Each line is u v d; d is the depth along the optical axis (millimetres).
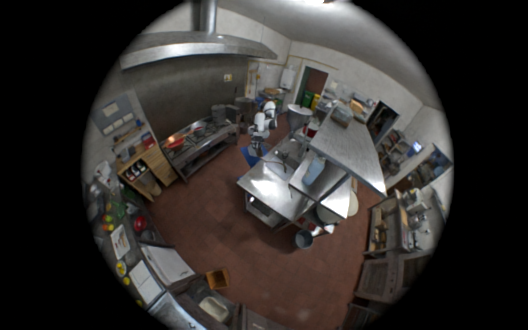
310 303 928
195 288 805
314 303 924
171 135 1669
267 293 1023
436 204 661
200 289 799
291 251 1463
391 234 1388
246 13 968
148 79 806
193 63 1200
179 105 1494
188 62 1123
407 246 721
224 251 1326
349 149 490
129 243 454
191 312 339
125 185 1057
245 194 1241
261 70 2572
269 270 1249
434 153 2825
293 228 1707
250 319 597
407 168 1706
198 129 1870
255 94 3050
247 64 2087
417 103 1390
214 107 1855
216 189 1926
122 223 517
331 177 760
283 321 743
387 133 2584
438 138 823
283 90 3991
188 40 588
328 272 1250
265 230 1633
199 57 1199
